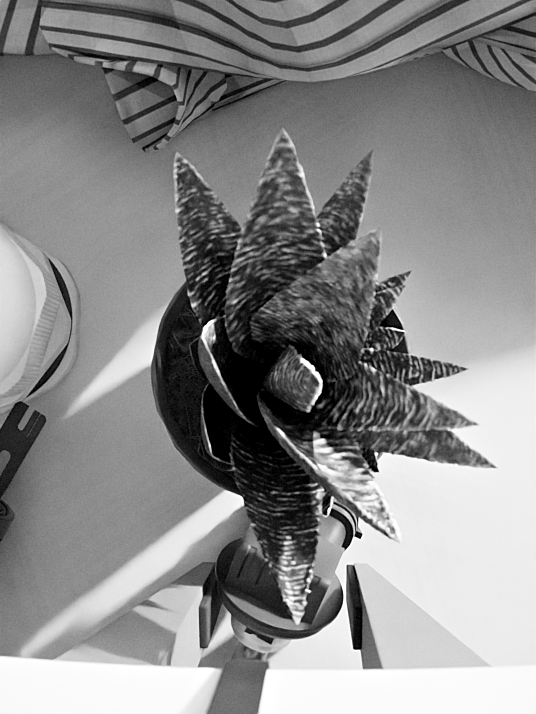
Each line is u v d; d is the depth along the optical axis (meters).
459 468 0.202
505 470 0.204
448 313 0.204
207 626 0.160
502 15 0.154
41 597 0.191
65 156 0.196
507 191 0.207
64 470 0.193
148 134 0.182
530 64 0.184
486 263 0.205
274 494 0.136
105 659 0.118
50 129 0.195
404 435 0.130
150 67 0.165
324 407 0.140
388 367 0.146
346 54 0.167
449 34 0.161
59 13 0.160
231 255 0.134
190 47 0.166
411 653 0.121
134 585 0.193
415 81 0.205
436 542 0.201
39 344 0.161
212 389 0.148
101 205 0.196
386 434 0.133
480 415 0.203
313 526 0.130
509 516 0.203
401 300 0.203
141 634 0.131
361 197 0.128
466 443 0.118
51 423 0.193
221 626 0.195
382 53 0.167
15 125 0.195
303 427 0.140
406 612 0.145
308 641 0.197
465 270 0.205
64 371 0.188
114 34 0.162
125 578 0.193
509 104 0.208
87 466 0.193
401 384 0.118
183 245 0.128
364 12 0.160
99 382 0.194
